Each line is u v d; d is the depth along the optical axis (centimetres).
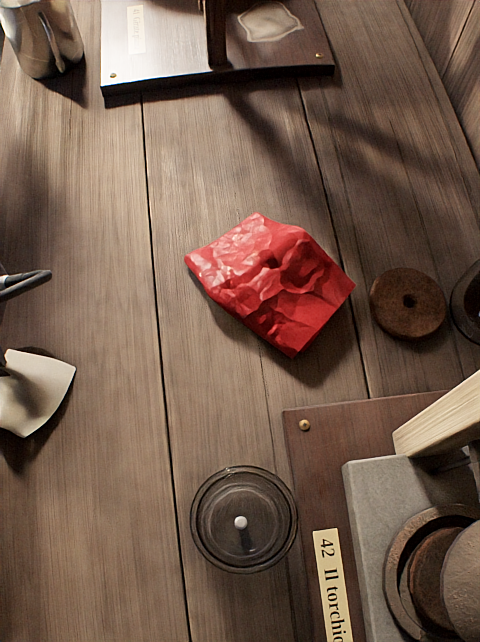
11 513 47.0
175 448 48.3
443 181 54.8
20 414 47.7
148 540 46.4
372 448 46.1
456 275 52.1
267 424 48.7
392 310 50.3
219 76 57.0
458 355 50.1
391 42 60.2
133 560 46.0
